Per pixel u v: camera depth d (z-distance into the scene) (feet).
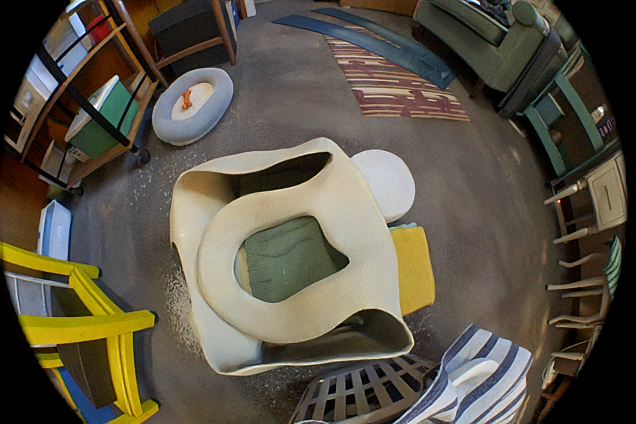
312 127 1.768
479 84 1.781
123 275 1.278
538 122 1.419
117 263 1.312
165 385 0.927
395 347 0.564
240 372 0.495
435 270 1.345
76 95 0.501
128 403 0.438
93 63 0.847
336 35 2.464
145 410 0.558
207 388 0.990
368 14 3.116
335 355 0.599
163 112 1.577
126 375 0.587
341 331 1.094
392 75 2.088
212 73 1.789
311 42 2.385
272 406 0.973
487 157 1.724
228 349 0.680
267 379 1.072
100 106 0.873
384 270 0.713
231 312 0.777
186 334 1.161
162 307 1.221
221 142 1.728
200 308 0.739
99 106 0.859
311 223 0.967
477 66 1.613
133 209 1.507
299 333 0.671
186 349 1.112
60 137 1.254
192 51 1.730
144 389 0.840
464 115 1.917
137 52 1.125
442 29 1.833
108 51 0.888
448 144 1.748
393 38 2.554
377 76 2.060
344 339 0.923
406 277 1.183
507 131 1.933
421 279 1.170
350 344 0.777
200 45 1.696
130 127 1.389
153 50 1.689
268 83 2.007
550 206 1.517
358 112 1.842
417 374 0.651
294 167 1.430
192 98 1.841
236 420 0.877
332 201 0.984
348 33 2.515
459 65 2.478
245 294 0.814
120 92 1.112
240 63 2.206
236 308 0.788
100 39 0.536
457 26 1.511
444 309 1.231
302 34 2.509
